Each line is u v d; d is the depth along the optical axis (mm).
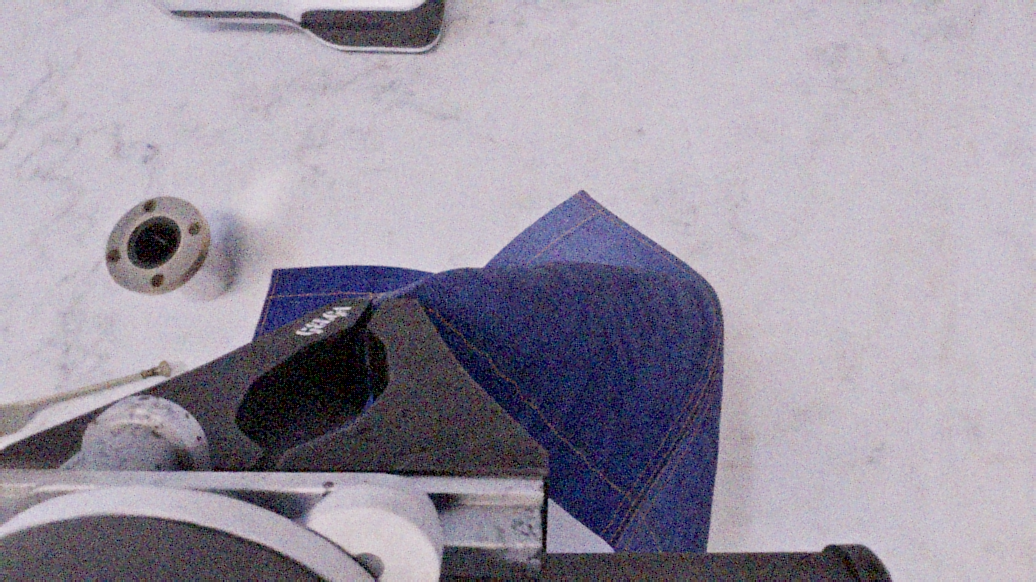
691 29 436
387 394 109
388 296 166
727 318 364
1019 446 329
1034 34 414
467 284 185
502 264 383
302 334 134
